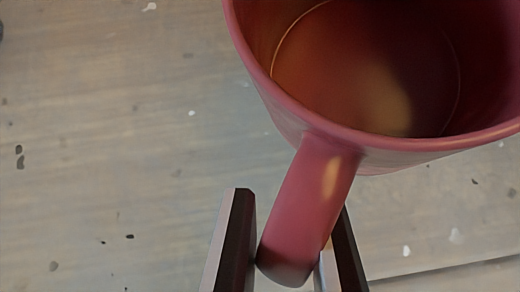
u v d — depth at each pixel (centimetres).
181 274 20.7
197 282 20.6
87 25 24.7
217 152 22.5
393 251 21.0
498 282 20.6
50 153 22.5
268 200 21.7
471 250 20.9
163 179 22.1
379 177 22.1
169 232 21.3
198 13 24.9
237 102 23.3
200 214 21.5
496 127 8.1
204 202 21.7
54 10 25.0
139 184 22.0
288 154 22.4
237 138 22.6
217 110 23.2
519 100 10.2
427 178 22.0
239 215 11.6
